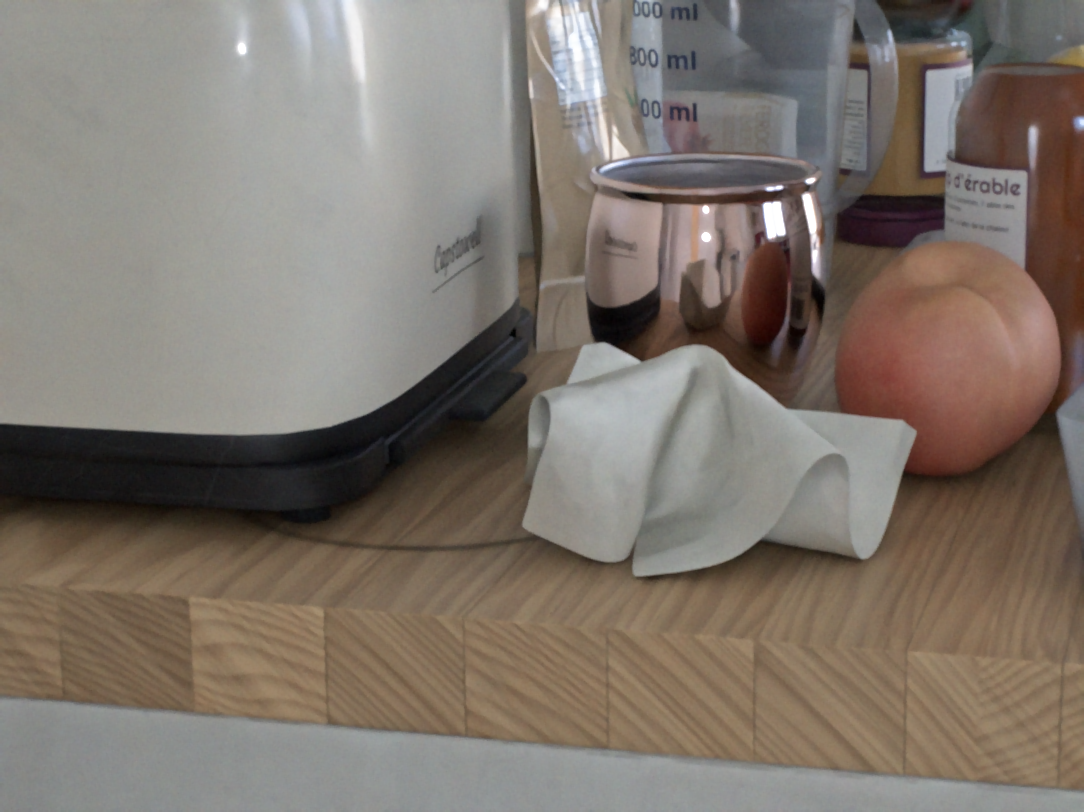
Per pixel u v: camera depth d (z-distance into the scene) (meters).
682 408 0.853
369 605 0.809
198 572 0.843
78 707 0.837
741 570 0.837
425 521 0.894
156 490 0.887
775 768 0.780
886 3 1.625
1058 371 0.927
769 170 1.037
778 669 0.774
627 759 0.791
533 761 0.799
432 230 0.950
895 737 0.769
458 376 0.990
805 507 0.837
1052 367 0.920
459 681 0.802
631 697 0.788
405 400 0.928
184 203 0.859
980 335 0.899
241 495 0.880
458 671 0.801
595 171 1.004
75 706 0.838
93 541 0.877
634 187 0.974
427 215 0.943
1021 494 0.915
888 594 0.812
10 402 0.891
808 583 0.823
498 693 0.799
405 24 0.916
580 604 0.807
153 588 0.828
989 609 0.797
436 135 0.950
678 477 0.867
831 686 0.771
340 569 0.844
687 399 0.852
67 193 0.868
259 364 0.869
